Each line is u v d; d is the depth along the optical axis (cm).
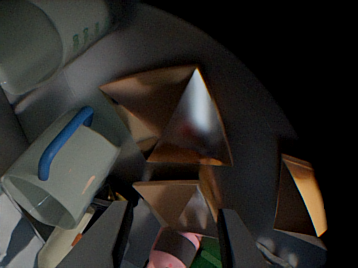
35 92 29.6
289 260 24.9
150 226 48.5
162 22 10.9
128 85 18.3
